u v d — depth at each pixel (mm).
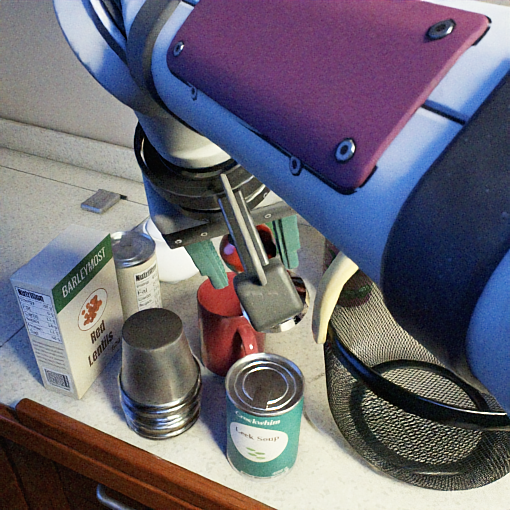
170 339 539
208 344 647
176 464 539
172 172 264
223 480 561
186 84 133
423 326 75
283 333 728
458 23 82
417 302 74
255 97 108
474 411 435
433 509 539
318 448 592
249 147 113
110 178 1050
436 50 82
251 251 231
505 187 65
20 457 776
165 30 145
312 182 94
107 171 1058
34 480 802
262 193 276
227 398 521
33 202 980
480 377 72
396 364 683
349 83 91
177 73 135
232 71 116
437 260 69
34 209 962
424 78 81
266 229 416
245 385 525
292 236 370
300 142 95
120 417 621
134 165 1020
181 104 140
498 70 74
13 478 844
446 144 75
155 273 704
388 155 81
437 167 72
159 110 200
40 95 1047
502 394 67
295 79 101
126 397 569
